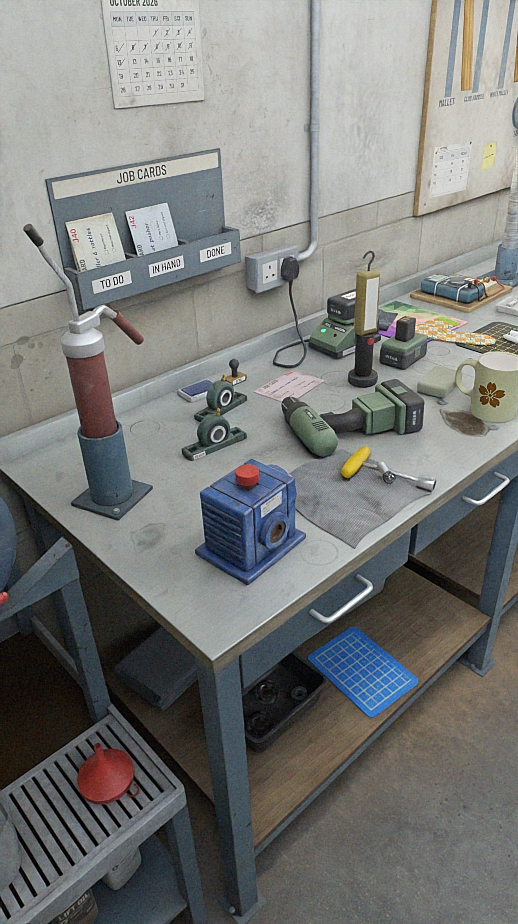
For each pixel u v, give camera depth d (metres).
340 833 1.596
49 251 1.281
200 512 1.200
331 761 1.508
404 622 1.845
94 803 1.151
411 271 2.119
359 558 1.104
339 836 1.590
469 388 1.557
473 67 1.906
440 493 1.219
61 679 1.421
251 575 1.040
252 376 1.654
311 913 1.456
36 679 1.424
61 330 1.364
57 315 1.345
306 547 1.108
